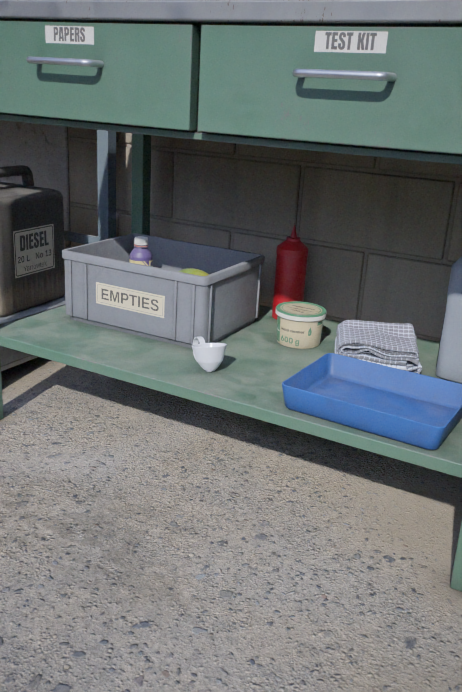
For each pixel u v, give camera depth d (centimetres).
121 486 147.2
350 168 183.8
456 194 172.9
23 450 159.3
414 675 103.7
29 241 197.2
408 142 105.0
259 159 195.4
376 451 123.4
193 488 148.0
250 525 136.6
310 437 172.9
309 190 190.2
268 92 113.4
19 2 131.2
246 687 99.8
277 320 167.4
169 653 104.9
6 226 188.4
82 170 225.3
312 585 121.0
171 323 160.9
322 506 144.3
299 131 112.6
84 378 199.6
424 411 134.5
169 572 122.1
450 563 129.0
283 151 190.9
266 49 111.7
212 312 159.6
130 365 149.4
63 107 133.7
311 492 149.1
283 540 132.6
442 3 97.4
